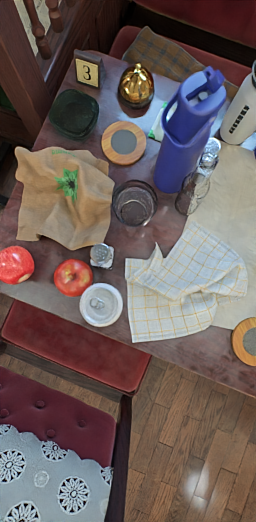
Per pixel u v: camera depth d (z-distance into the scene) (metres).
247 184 0.558
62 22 0.605
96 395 1.137
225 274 0.507
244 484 1.107
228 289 0.508
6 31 0.438
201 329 0.522
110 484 0.459
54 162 0.497
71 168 0.496
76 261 0.486
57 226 0.514
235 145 0.565
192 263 0.531
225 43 0.895
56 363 0.808
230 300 0.535
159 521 1.094
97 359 0.751
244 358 0.518
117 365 0.751
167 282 0.520
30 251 0.545
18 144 1.236
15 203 0.554
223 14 0.737
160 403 1.135
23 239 0.546
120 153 0.556
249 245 0.547
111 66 0.582
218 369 0.526
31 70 0.536
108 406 1.133
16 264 0.471
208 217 0.551
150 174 0.561
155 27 0.900
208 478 1.109
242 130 0.506
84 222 0.540
